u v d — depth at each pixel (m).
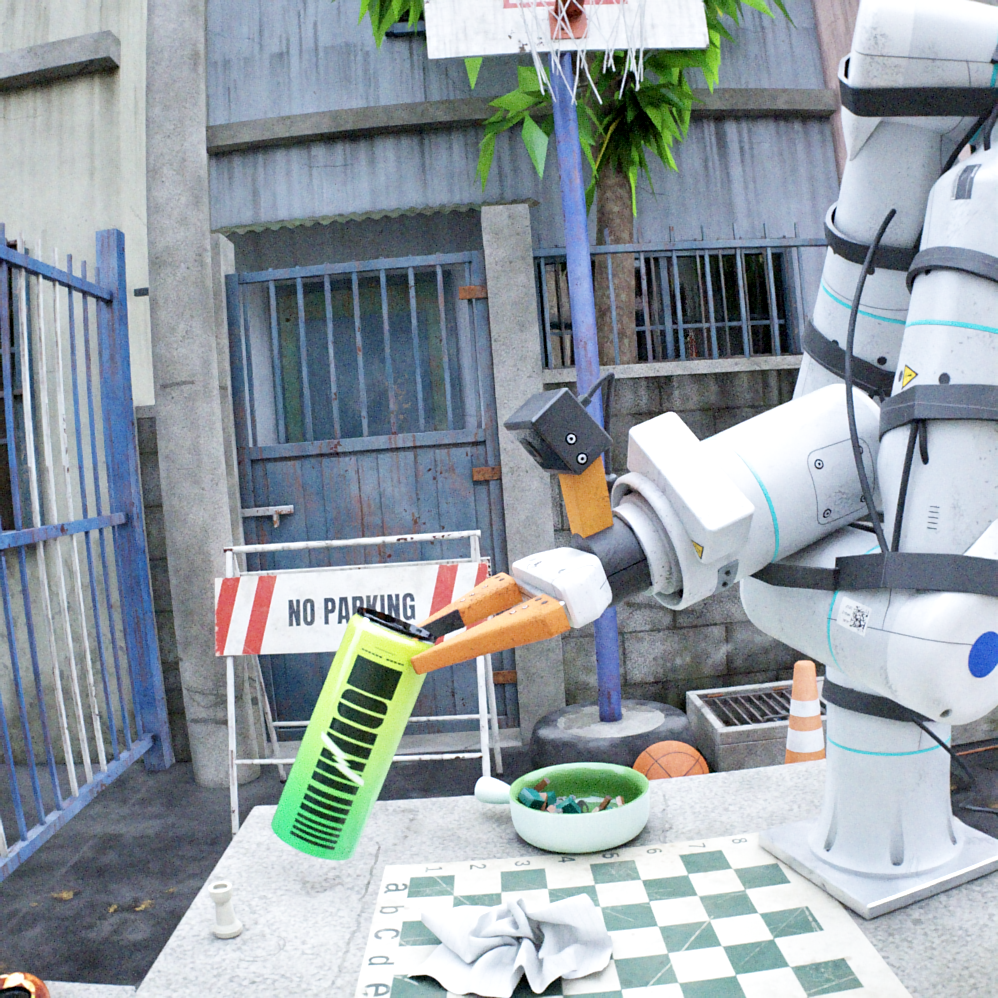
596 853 0.925
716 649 3.422
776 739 2.886
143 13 3.503
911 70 0.510
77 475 3.363
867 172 0.589
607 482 0.617
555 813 0.917
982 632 0.483
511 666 3.460
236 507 3.370
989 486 0.485
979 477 0.485
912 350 0.522
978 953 0.630
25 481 3.303
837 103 4.386
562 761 2.858
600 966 0.693
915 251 0.587
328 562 3.451
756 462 0.567
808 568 0.566
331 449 3.406
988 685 0.493
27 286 3.296
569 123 2.909
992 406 0.477
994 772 2.604
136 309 3.452
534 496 3.376
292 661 3.465
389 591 2.748
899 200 0.580
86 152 3.287
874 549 0.561
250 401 3.417
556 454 0.543
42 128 3.278
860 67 0.524
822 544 0.600
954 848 0.772
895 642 0.499
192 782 3.196
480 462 3.433
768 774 1.098
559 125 2.919
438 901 0.842
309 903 0.849
